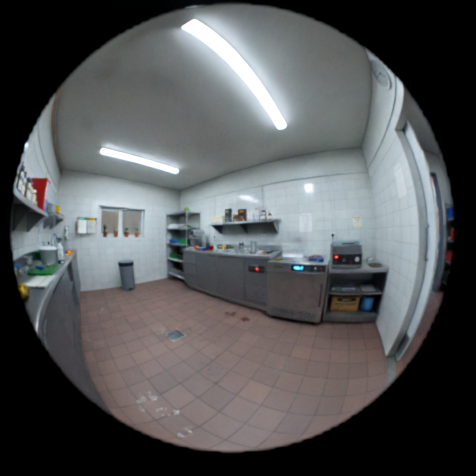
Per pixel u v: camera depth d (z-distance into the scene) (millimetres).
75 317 734
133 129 1334
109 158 1812
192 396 568
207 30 316
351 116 1025
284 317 1629
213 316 1887
